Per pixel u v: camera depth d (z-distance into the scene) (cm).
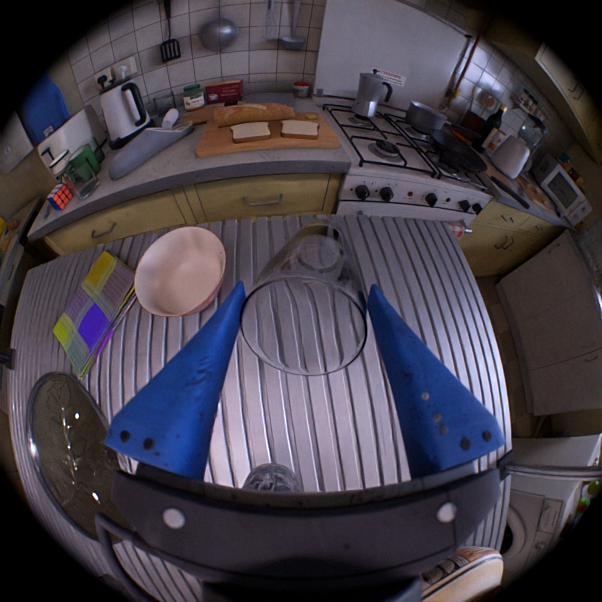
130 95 30.4
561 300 80.2
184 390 6.7
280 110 42.6
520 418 103.2
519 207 57.2
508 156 54.3
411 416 7.2
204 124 46.5
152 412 5.7
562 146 60.2
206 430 6.9
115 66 24.7
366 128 55.7
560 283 80.2
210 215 54.1
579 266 62.9
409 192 54.6
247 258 37.8
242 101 56.0
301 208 58.8
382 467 26.3
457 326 37.4
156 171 36.3
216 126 43.0
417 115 56.0
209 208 51.7
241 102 55.4
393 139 59.7
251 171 40.7
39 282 29.2
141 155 35.6
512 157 53.0
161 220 50.3
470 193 54.7
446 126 70.9
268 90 60.4
